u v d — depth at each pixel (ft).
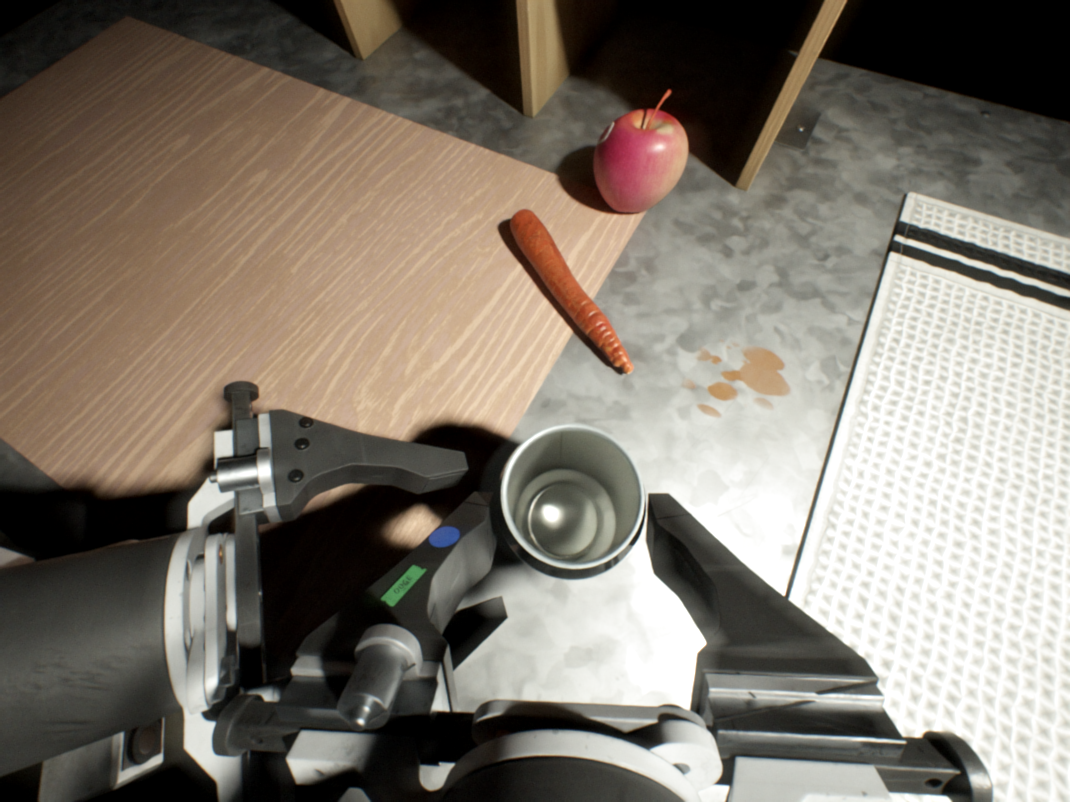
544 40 1.255
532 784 0.238
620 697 0.774
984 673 0.758
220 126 1.448
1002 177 1.221
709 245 1.168
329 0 1.735
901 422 0.942
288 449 0.559
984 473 0.893
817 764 0.301
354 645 0.379
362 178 1.322
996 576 0.817
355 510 0.923
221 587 0.452
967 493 0.878
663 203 1.234
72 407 1.050
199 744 0.415
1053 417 0.933
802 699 0.327
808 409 0.973
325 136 1.406
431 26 1.633
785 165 1.273
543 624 0.825
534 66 1.270
